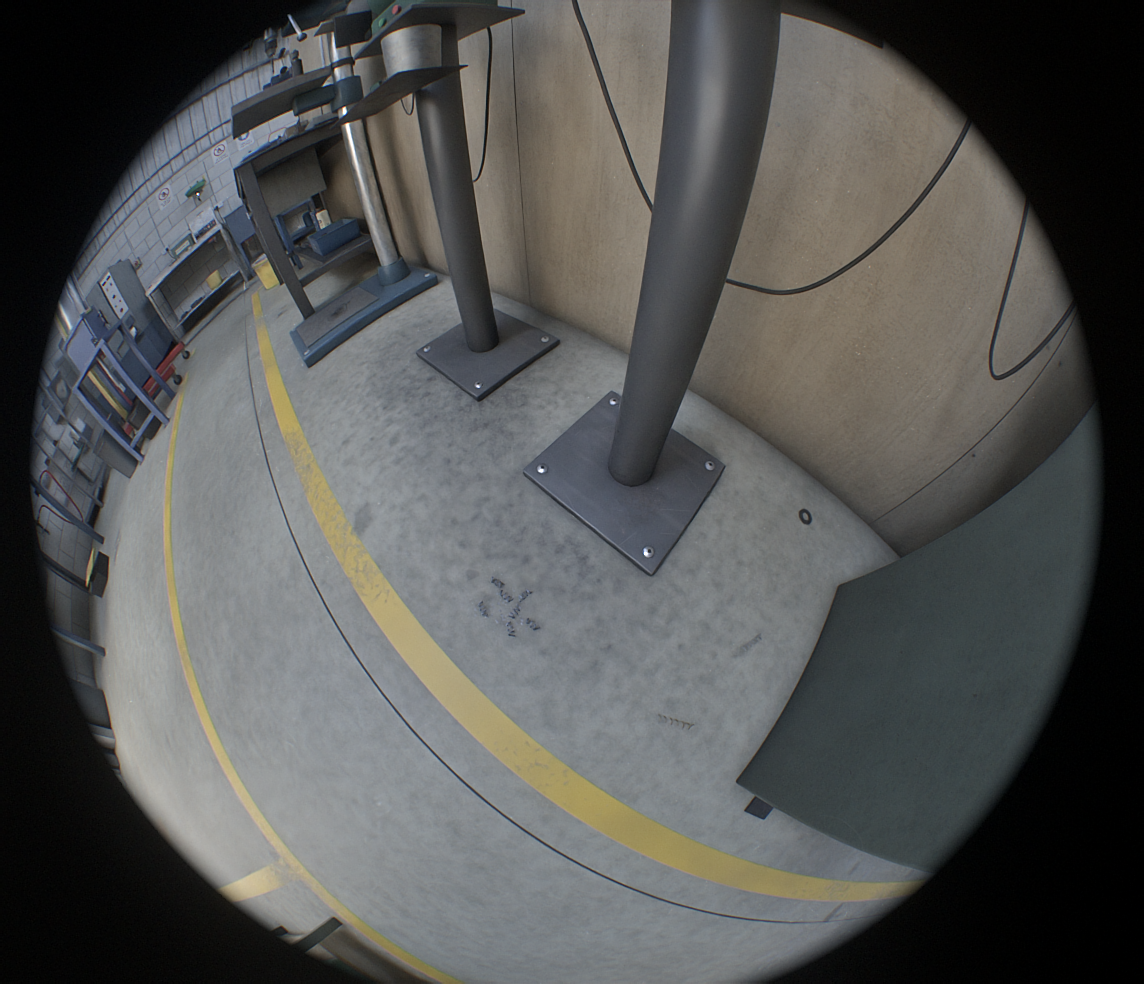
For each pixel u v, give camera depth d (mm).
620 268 644
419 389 776
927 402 314
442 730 402
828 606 488
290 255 1408
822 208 268
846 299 346
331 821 255
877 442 451
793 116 171
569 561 557
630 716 422
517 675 458
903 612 271
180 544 516
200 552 516
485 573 545
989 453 219
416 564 550
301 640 453
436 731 400
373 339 918
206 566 498
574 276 751
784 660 446
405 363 836
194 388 956
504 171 587
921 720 124
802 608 492
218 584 480
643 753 387
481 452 673
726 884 201
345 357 879
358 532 578
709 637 482
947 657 142
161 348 1249
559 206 600
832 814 132
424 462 662
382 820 287
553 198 589
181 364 1214
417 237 1053
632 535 560
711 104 104
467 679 451
